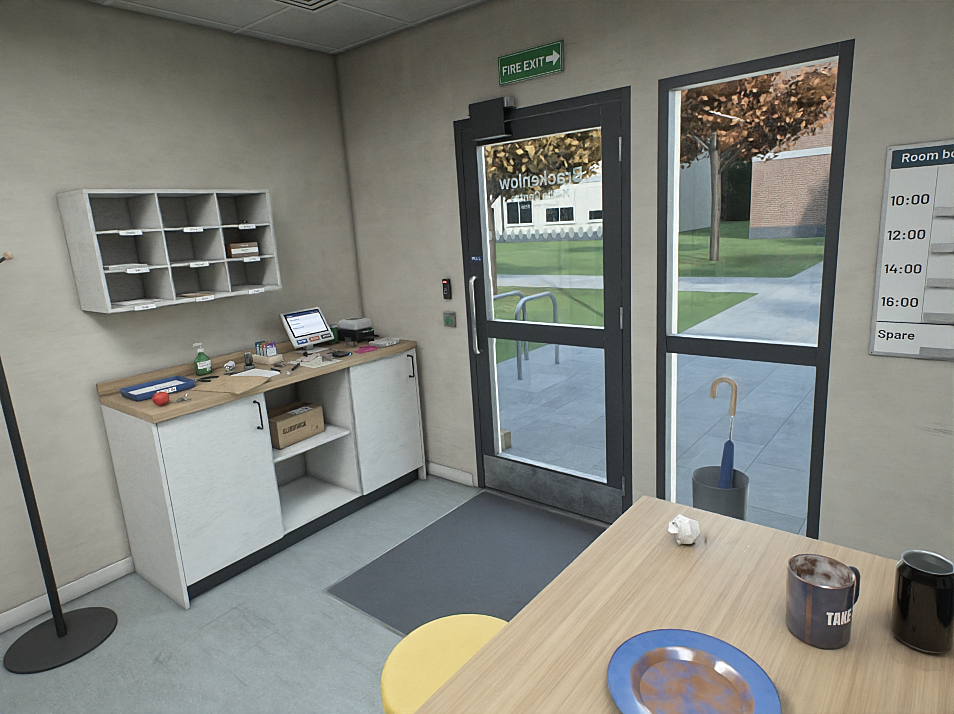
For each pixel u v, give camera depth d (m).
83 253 2.524
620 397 2.870
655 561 1.033
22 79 2.458
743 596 0.930
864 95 2.042
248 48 3.177
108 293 2.756
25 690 2.230
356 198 3.744
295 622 2.489
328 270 3.696
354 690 2.109
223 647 2.372
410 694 1.142
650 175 2.550
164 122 2.885
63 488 2.697
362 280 3.874
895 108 1.999
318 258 3.631
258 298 3.345
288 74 3.369
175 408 2.487
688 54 2.359
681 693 0.749
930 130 1.956
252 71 3.204
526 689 0.775
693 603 0.921
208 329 3.140
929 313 2.023
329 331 3.514
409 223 3.502
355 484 3.368
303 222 3.527
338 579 2.766
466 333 3.402
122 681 2.234
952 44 1.884
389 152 3.482
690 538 1.061
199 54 2.985
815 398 2.333
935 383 2.087
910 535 2.233
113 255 2.758
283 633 2.427
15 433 2.289
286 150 3.400
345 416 3.292
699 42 2.325
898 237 2.056
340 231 3.740
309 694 2.105
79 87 2.609
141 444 2.549
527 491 3.368
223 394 2.651
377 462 3.425
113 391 2.788
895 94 1.992
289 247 3.469
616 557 1.052
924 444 2.145
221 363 3.180
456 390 3.548
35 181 2.518
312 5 2.749
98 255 2.451
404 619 2.454
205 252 2.966
